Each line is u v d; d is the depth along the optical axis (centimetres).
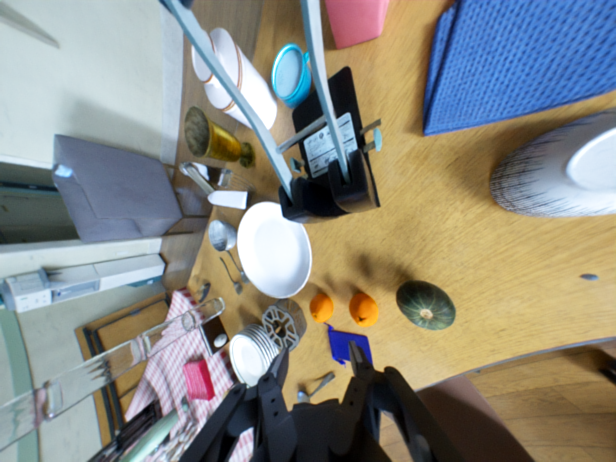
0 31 121.1
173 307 72.3
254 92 27.6
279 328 42.0
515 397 76.4
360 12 20.8
